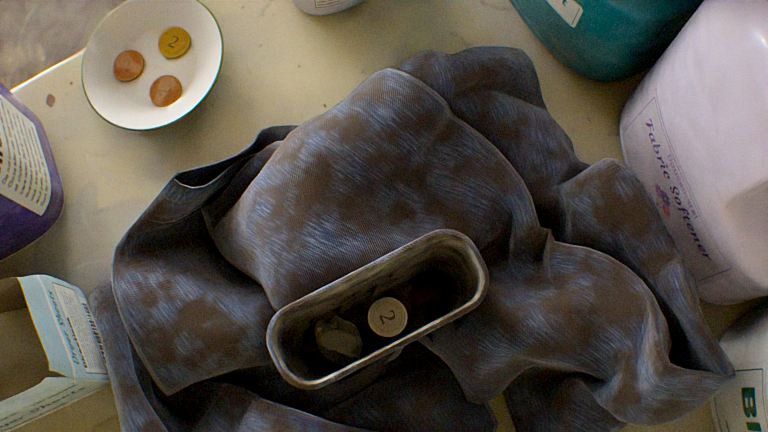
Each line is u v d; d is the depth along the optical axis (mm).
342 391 494
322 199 457
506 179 477
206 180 500
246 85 558
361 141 456
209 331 457
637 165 517
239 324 460
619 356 443
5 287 446
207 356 457
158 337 455
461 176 471
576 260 459
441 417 478
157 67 552
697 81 396
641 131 496
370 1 571
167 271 473
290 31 566
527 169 493
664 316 455
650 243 457
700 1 452
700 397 424
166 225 484
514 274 479
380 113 459
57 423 507
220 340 457
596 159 548
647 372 424
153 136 550
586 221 469
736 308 526
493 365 461
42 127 541
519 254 477
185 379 463
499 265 484
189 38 554
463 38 566
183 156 547
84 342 478
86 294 526
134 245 480
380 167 457
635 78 561
